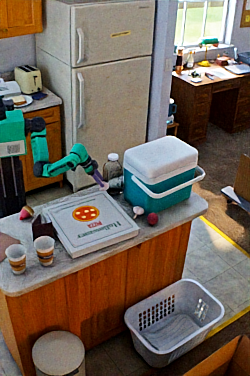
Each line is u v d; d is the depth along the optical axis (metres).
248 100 4.867
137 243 2.035
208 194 3.939
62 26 3.055
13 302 1.908
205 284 3.003
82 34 2.935
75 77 3.149
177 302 2.725
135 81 3.507
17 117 2.219
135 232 2.024
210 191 3.986
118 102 3.519
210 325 2.375
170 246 2.443
